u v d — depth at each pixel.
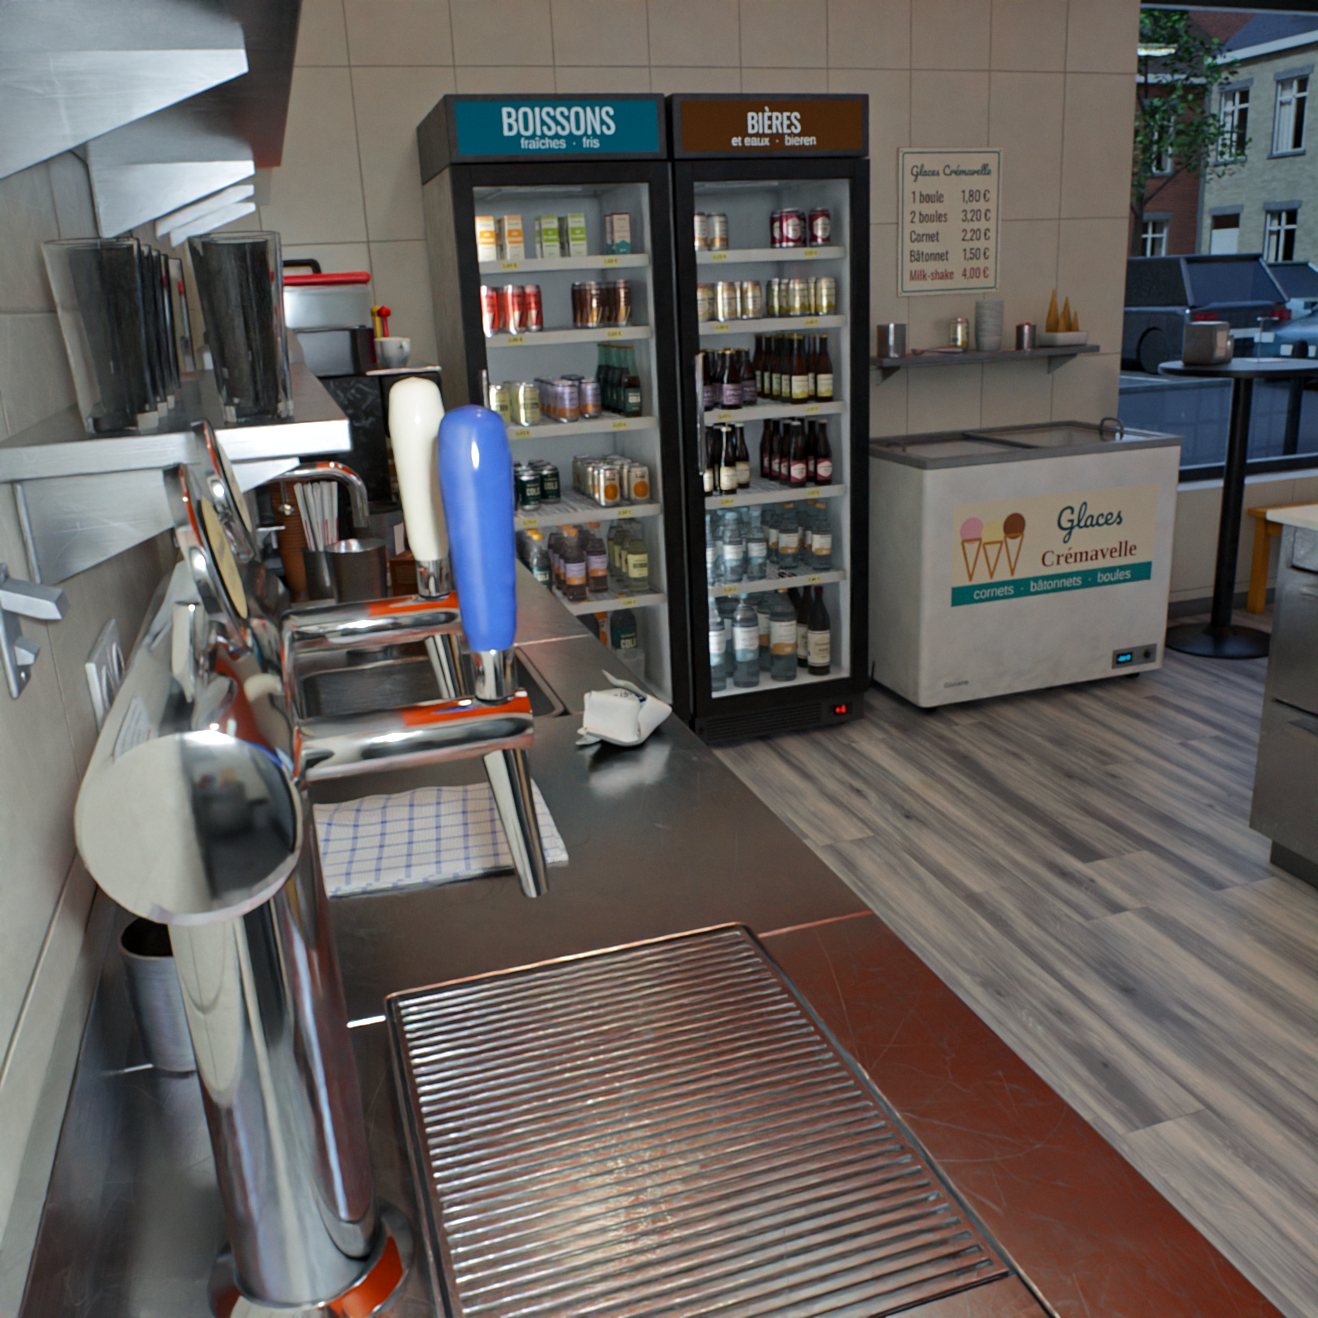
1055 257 4.375
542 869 0.546
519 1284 0.668
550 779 1.378
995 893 2.866
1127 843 3.078
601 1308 0.625
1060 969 2.539
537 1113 0.776
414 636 0.696
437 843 1.217
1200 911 2.735
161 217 2.474
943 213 4.183
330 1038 0.623
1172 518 4.076
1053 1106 0.797
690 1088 0.794
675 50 3.760
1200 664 4.420
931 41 4.007
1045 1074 2.208
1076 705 4.069
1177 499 4.847
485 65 3.602
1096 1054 2.256
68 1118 0.696
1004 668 4.028
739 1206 0.718
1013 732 3.859
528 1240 0.671
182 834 0.426
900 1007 0.915
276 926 0.586
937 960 2.598
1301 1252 1.770
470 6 3.543
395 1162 0.775
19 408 0.941
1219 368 4.194
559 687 1.697
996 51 4.087
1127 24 4.209
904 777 3.557
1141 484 3.997
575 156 3.168
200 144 1.405
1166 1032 2.309
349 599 1.871
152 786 0.418
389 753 0.500
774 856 1.167
